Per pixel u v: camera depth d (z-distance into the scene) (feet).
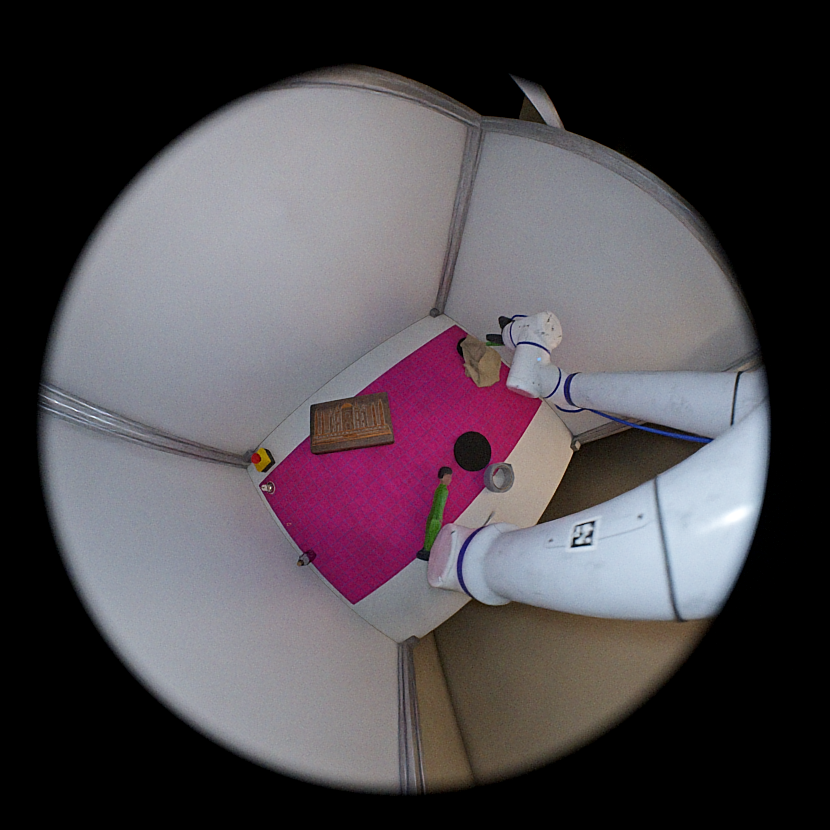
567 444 2.152
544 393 1.248
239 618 0.485
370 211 0.831
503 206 0.846
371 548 1.723
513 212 0.842
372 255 1.253
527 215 0.780
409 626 1.393
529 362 1.170
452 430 2.162
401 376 2.368
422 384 2.340
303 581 1.326
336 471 1.974
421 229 1.241
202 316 0.619
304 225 0.667
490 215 1.020
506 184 0.612
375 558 1.687
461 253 1.685
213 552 0.716
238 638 0.357
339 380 2.335
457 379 2.385
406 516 1.850
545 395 1.264
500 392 2.355
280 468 1.946
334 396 2.261
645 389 0.383
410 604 1.507
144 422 0.528
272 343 1.281
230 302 0.730
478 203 0.966
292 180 0.337
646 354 0.711
